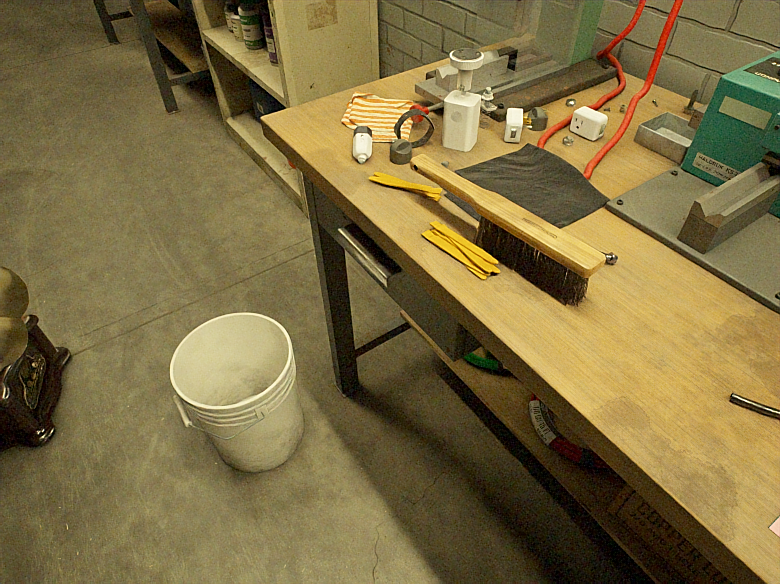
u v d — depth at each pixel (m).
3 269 1.276
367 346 1.575
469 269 0.732
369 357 1.753
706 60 1.054
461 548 1.327
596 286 0.708
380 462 1.492
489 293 0.702
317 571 1.296
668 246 0.760
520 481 1.447
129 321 1.884
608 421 0.565
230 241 2.187
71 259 2.125
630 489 1.083
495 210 0.706
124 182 2.507
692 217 0.720
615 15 1.171
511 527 1.361
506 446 1.520
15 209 2.370
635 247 0.762
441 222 0.810
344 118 1.029
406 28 1.809
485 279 0.721
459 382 1.678
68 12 4.226
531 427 1.341
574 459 1.258
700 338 0.643
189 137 2.795
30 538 1.363
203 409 1.222
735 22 0.984
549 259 0.678
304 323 1.863
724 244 0.745
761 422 0.562
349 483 1.451
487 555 1.315
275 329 1.394
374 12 1.883
